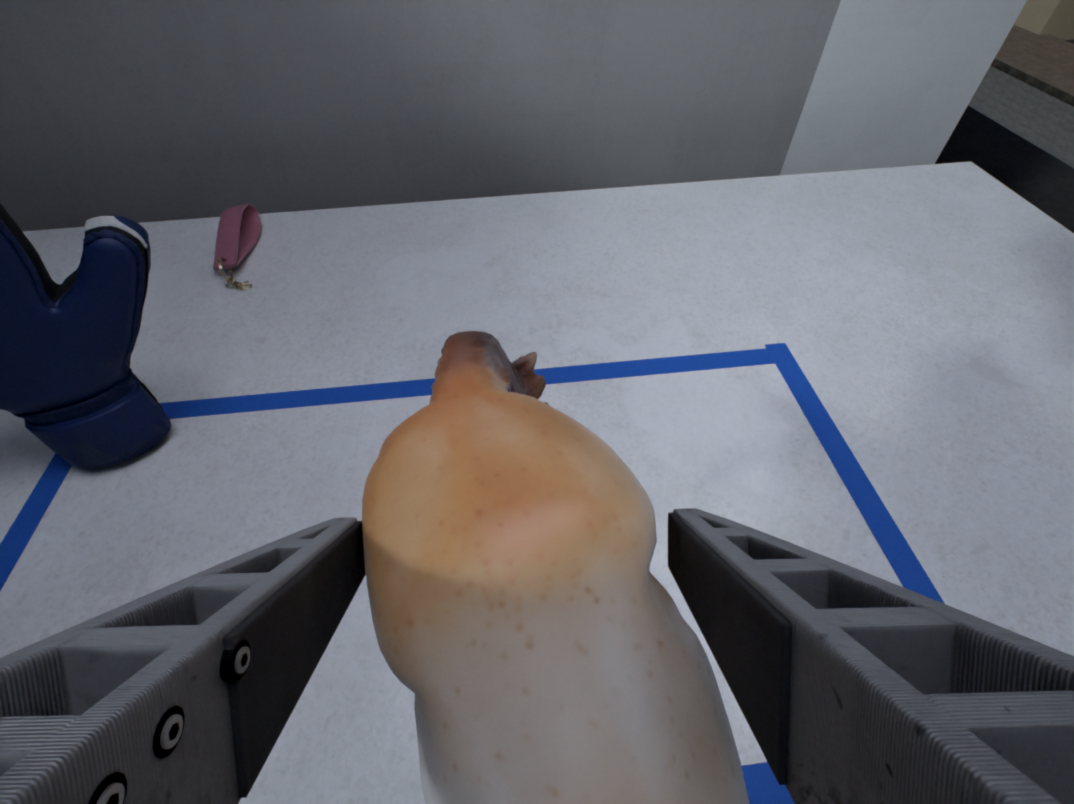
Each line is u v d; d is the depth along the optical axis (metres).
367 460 0.477
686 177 0.964
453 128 0.861
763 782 0.316
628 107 0.863
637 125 0.886
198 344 0.586
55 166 0.845
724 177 0.972
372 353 0.569
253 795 0.319
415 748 0.332
